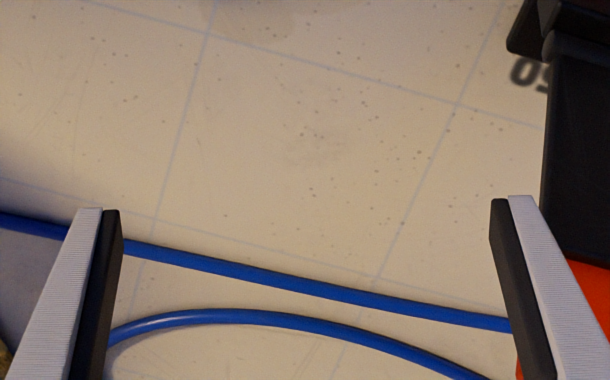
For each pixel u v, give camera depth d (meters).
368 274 0.271
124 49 0.237
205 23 0.232
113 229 0.141
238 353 0.290
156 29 0.234
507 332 0.275
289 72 0.238
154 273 0.275
